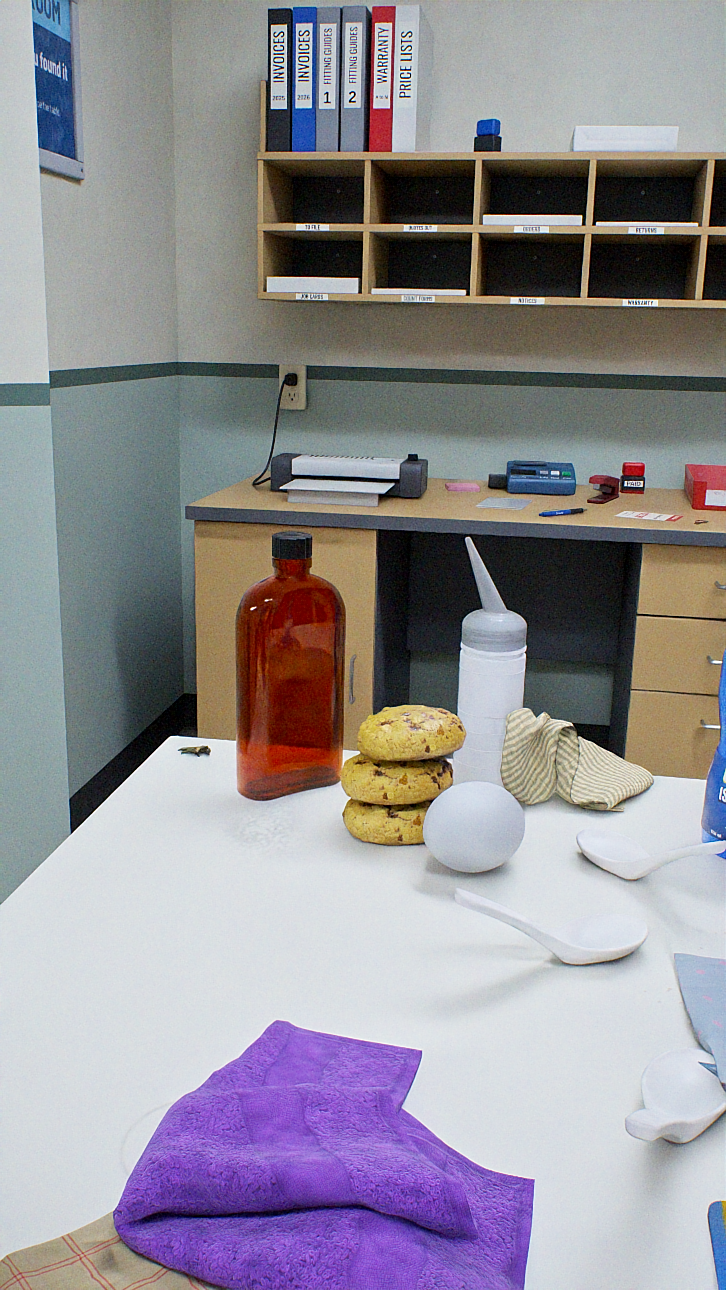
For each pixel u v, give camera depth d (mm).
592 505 2604
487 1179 518
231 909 766
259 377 3041
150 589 2977
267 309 2992
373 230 2607
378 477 2639
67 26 2280
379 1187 463
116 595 2750
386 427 3017
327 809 928
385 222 2818
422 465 2627
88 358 2500
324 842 868
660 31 2677
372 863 836
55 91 2248
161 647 3091
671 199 2754
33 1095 577
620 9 2679
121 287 2654
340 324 2970
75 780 2583
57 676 1978
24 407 1842
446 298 2617
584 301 2568
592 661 2972
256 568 2497
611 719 3040
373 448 3036
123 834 874
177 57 2874
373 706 2552
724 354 2830
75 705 2556
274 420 3063
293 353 3010
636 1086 595
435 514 2425
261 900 779
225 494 2642
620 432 2918
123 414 2718
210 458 3119
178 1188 479
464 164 2610
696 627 2367
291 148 2628
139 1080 591
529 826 905
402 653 2971
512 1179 521
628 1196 519
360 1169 468
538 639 2982
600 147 2487
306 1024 641
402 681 3009
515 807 812
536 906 779
